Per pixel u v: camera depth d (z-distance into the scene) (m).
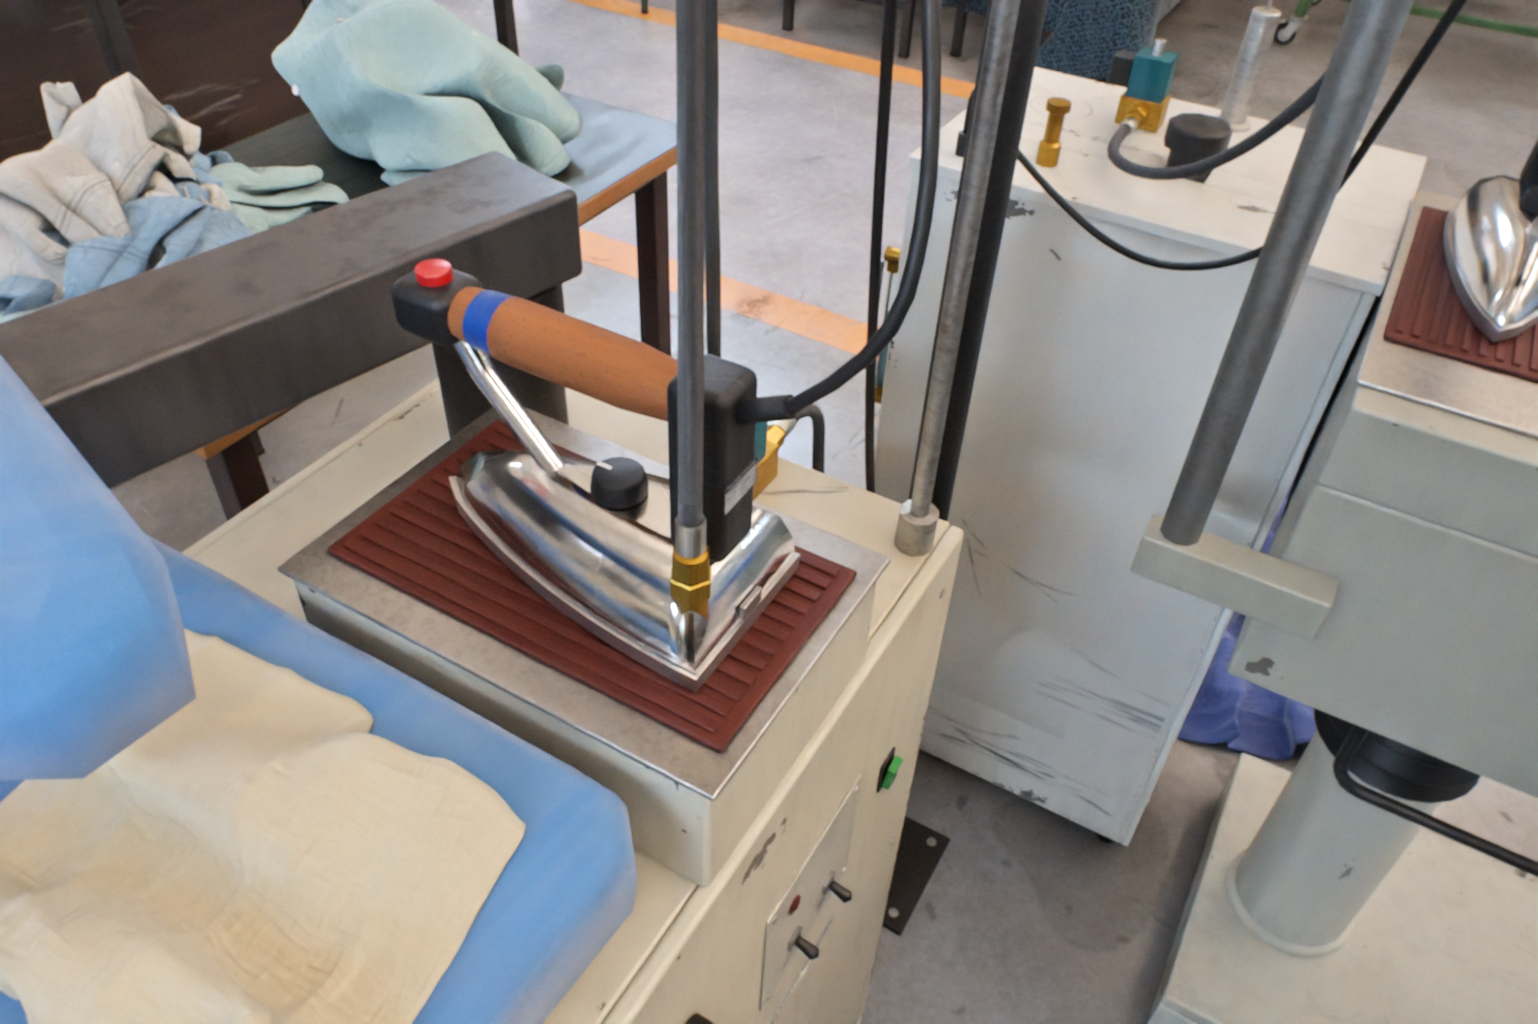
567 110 1.214
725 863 0.593
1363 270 0.947
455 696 0.601
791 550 0.609
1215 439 0.817
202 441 0.616
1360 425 0.789
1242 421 0.807
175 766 0.480
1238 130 1.157
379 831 0.473
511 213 0.707
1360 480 0.812
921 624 0.785
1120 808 1.457
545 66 1.337
